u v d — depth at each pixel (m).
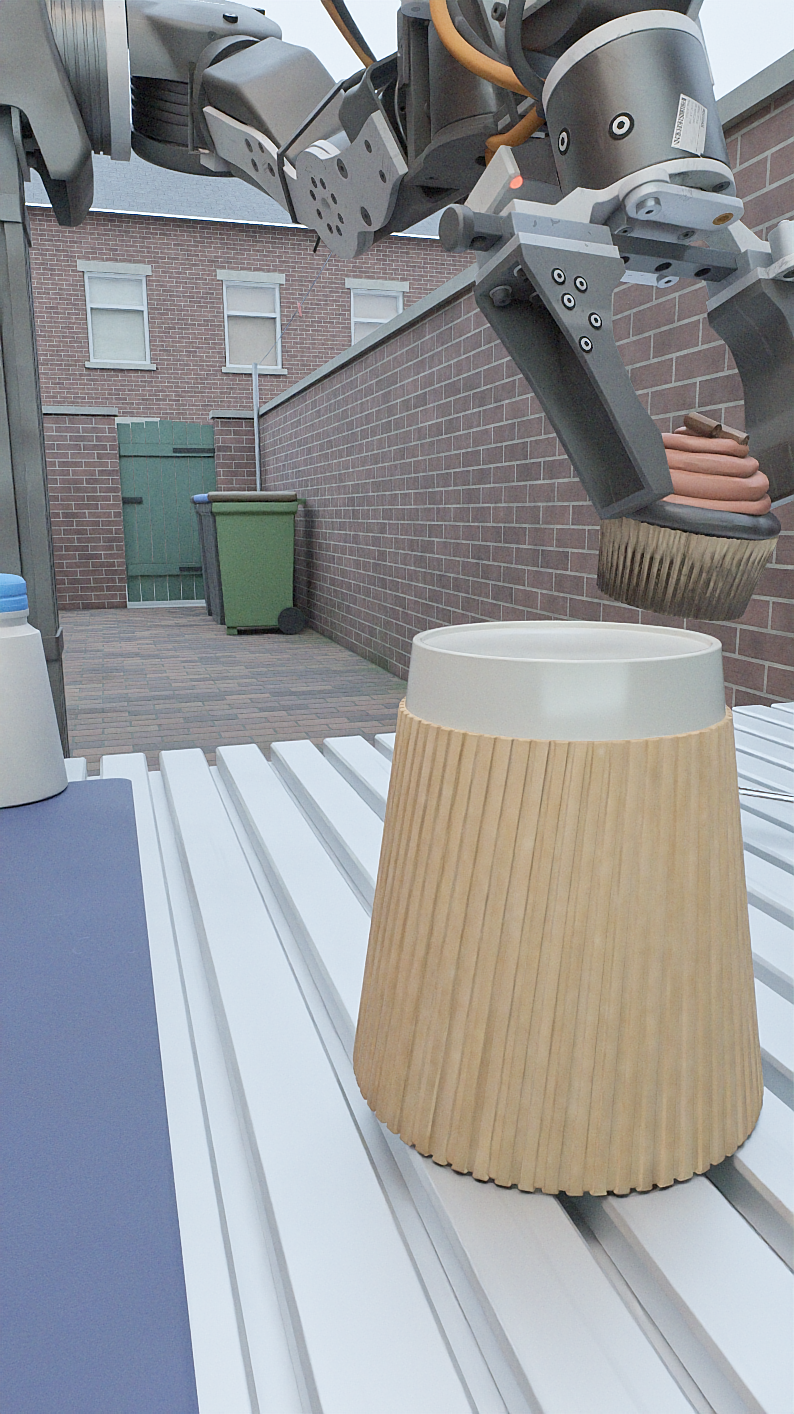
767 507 0.321
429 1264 0.196
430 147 0.404
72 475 8.562
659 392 2.559
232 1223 0.207
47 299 15.757
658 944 0.195
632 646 0.223
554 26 0.329
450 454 4.113
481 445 3.773
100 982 0.286
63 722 0.691
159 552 8.990
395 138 0.443
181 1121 0.223
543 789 0.193
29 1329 0.164
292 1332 0.169
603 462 0.316
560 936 0.193
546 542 3.275
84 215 0.686
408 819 0.214
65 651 6.158
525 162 0.363
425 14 0.398
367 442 5.368
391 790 0.225
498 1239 0.186
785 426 0.339
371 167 0.463
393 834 0.222
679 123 0.305
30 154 0.643
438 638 0.239
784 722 0.635
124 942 0.312
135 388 16.420
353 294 17.398
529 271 0.282
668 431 2.531
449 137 0.394
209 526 7.434
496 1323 0.168
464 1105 0.202
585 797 0.192
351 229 0.517
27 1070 0.241
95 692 4.745
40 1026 0.261
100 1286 0.173
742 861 0.217
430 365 4.281
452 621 4.228
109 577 8.824
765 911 0.350
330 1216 0.193
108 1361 0.158
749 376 0.359
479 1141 0.201
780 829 0.424
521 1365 0.159
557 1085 0.195
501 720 0.196
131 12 0.595
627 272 0.349
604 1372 0.157
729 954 0.207
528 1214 0.193
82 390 16.178
